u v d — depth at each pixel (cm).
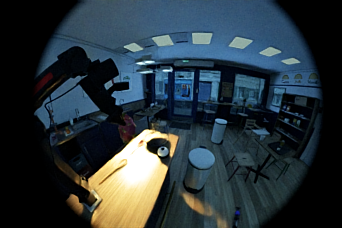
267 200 41.5
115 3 38.5
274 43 69.6
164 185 73.3
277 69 156.9
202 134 263.4
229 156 158.5
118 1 37.3
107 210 12.7
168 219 50.9
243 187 80.4
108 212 12.1
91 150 91.0
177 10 66.8
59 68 6.9
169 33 122.4
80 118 102.3
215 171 125.1
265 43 83.1
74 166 56.1
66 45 49.6
